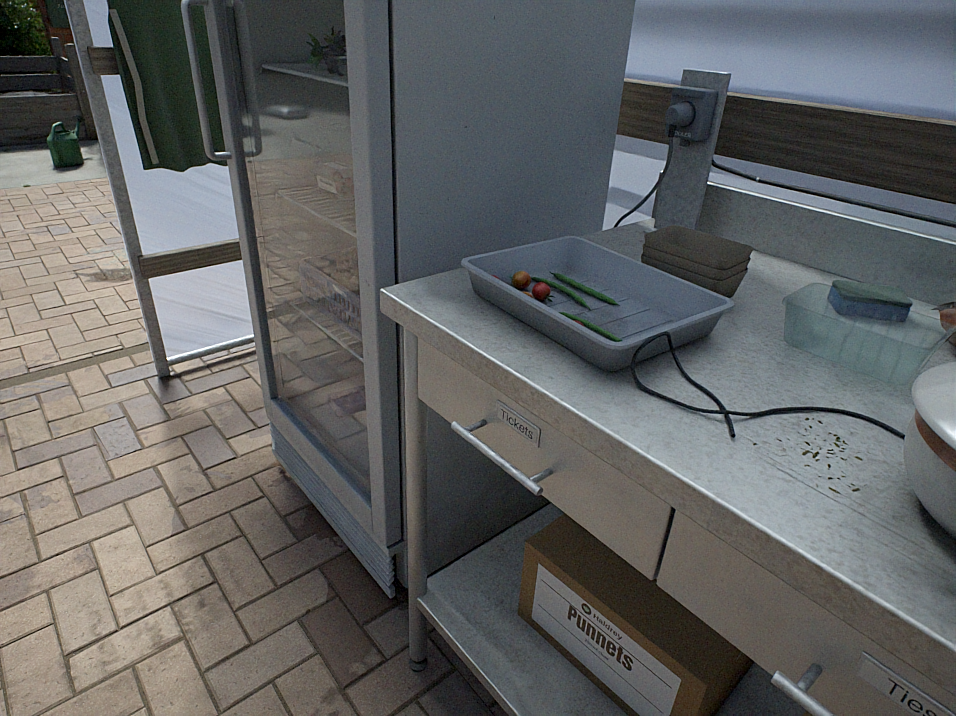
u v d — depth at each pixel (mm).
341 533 1610
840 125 1034
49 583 1501
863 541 510
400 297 901
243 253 1574
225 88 1361
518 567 1301
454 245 1150
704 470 582
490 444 854
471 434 814
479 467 1485
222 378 2343
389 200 1021
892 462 605
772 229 1121
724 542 586
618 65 1241
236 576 1542
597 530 727
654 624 962
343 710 1260
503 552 1335
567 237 1019
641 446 611
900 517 537
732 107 1165
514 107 1111
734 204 1164
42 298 2889
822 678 544
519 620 1187
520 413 780
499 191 1169
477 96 1049
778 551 513
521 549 1345
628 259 938
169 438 2013
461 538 1557
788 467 592
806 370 760
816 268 1081
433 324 835
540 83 1128
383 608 1477
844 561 490
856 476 584
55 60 6322
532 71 1105
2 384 2253
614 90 1263
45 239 3575
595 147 1295
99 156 5450
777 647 572
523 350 775
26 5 7140
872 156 1010
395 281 1111
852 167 1037
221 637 1393
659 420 652
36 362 2390
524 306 818
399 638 1409
